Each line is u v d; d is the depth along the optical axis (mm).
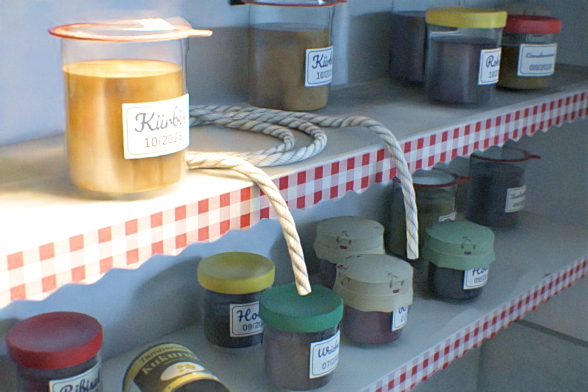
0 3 783
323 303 908
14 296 564
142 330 1014
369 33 1211
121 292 975
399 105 1051
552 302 1598
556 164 1531
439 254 1127
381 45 1239
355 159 817
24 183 697
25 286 569
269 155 762
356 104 1050
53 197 663
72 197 665
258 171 713
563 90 1185
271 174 742
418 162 904
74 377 806
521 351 1668
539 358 1643
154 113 637
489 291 1194
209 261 1010
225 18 997
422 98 1100
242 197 709
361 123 875
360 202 1293
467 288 1134
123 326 990
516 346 1674
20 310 878
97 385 836
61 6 831
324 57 955
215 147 827
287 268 1196
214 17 984
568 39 1464
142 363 822
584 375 1584
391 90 1149
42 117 844
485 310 1134
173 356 819
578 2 1438
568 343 1593
